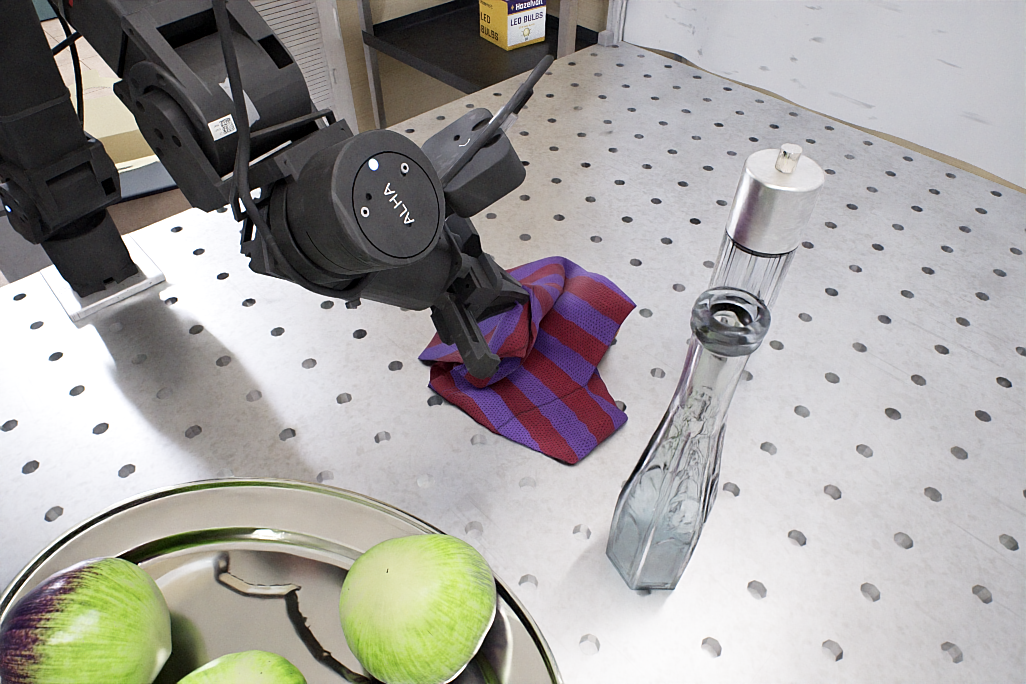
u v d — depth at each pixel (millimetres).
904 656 379
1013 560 421
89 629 313
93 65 2796
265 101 306
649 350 553
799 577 413
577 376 513
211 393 514
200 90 284
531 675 356
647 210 699
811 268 633
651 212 697
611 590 406
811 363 544
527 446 481
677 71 953
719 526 438
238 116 274
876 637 386
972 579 412
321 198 274
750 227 465
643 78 934
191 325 568
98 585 329
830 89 843
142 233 662
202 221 677
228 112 292
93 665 309
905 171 763
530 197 714
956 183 747
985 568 417
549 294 503
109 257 575
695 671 373
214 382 522
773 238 462
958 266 638
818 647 382
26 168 477
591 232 670
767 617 395
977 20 700
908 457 478
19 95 438
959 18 711
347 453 476
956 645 383
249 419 497
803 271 629
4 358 538
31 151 465
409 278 373
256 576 409
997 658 378
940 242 666
